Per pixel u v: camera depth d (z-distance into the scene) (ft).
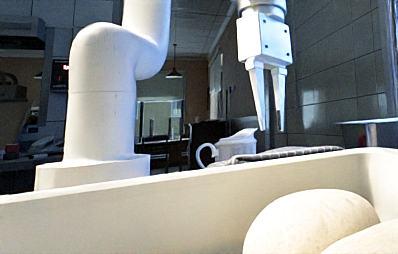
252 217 1.034
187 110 28.581
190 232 0.943
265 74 9.139
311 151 1.440
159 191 0.936
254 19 1.645
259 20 1.635
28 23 6.231
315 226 0.755
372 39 5.126
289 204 0.835
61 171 1.381
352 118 5.632
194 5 16.684
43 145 5.863
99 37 1.559
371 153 1.268
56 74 6.536
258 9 1.687
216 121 17.925
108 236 0.854
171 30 20.718
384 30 4.736
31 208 0.801
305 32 7.763
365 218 0.825
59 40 6.809
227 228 0.992
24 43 7.202
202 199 0.980
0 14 6.114
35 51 23.473
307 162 1.173
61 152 5.414
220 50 21.229
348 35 5.838
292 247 0.726
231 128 17.115
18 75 23.658
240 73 15.259
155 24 2.027
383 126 2.133
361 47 5.421
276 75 1.745
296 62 8.279
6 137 5.650
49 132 6.484
